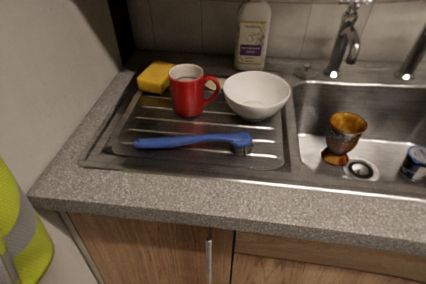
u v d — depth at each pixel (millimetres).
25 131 519
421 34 735
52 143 592
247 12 738
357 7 683
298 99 828
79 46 657
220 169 561
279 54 901
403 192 522
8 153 488
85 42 680
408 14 796
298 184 532
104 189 530
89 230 656
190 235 617
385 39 839
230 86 698
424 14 795
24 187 529
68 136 643
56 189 531
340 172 791
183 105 664
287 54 898
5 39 470
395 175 784
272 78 701
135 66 867
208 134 588
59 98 602
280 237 576
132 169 560
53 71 578
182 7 849
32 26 520
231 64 873
